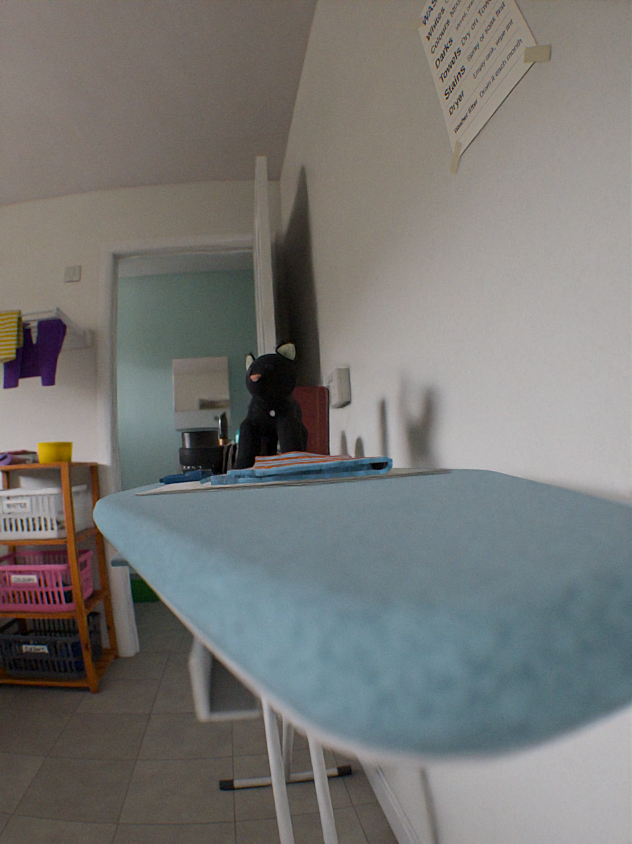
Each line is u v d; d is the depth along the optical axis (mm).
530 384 431
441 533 113
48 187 1936
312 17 1135
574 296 349
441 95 503
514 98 364
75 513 1798
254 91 1512
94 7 953
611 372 316
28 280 2007
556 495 164
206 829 877
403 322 762
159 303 3296
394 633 58
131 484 3223
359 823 887
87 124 1544
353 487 314
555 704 50
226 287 3375
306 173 1493
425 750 55
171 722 1415
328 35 1000
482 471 390
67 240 2042
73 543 1612
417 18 511
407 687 54
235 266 3318
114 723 1381
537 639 53
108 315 2055
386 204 775
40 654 1584
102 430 2030
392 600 65
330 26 968
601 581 60
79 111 1450
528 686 50
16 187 1860
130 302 3264
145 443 3249
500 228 444
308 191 1484
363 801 972
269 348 1418
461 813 557
